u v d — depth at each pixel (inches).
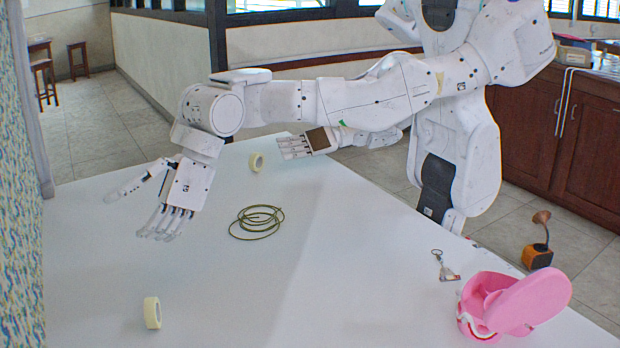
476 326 25.71
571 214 96.44
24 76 39.00
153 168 25.59
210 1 97.66
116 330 26.74
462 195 40.39
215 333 27.15
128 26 200.39
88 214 40.68
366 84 29.50
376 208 41.95
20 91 39.02
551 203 101.60
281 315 28.86
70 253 34.50
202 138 26.82
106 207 42.04
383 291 31.04
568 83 88.19
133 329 26.98
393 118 28.83
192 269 33.30
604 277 74.19
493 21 27.47
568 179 93.93
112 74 252.27
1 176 24.79
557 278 21.76
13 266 22.44
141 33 174.69
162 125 156.82
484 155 39.63
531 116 98.61
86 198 43.75
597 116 83.49
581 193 91.42
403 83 27.87
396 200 43.34
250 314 28.90
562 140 93.66
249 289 31.29
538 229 91.10
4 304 18.20
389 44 130.25
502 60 27.95
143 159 128.02
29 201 34.10
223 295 30.62
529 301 22.62
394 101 28.35
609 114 80.95
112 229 38.29
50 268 32.35
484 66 28.29
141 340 26.13
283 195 44.44
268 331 27.47
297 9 110.96
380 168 120.78
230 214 41.03
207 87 28.02
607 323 62.99
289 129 121.22
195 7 130.81
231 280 32.19
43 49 217.13
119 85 222.20
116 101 191.65
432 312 28.86
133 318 27.95
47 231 37.53
